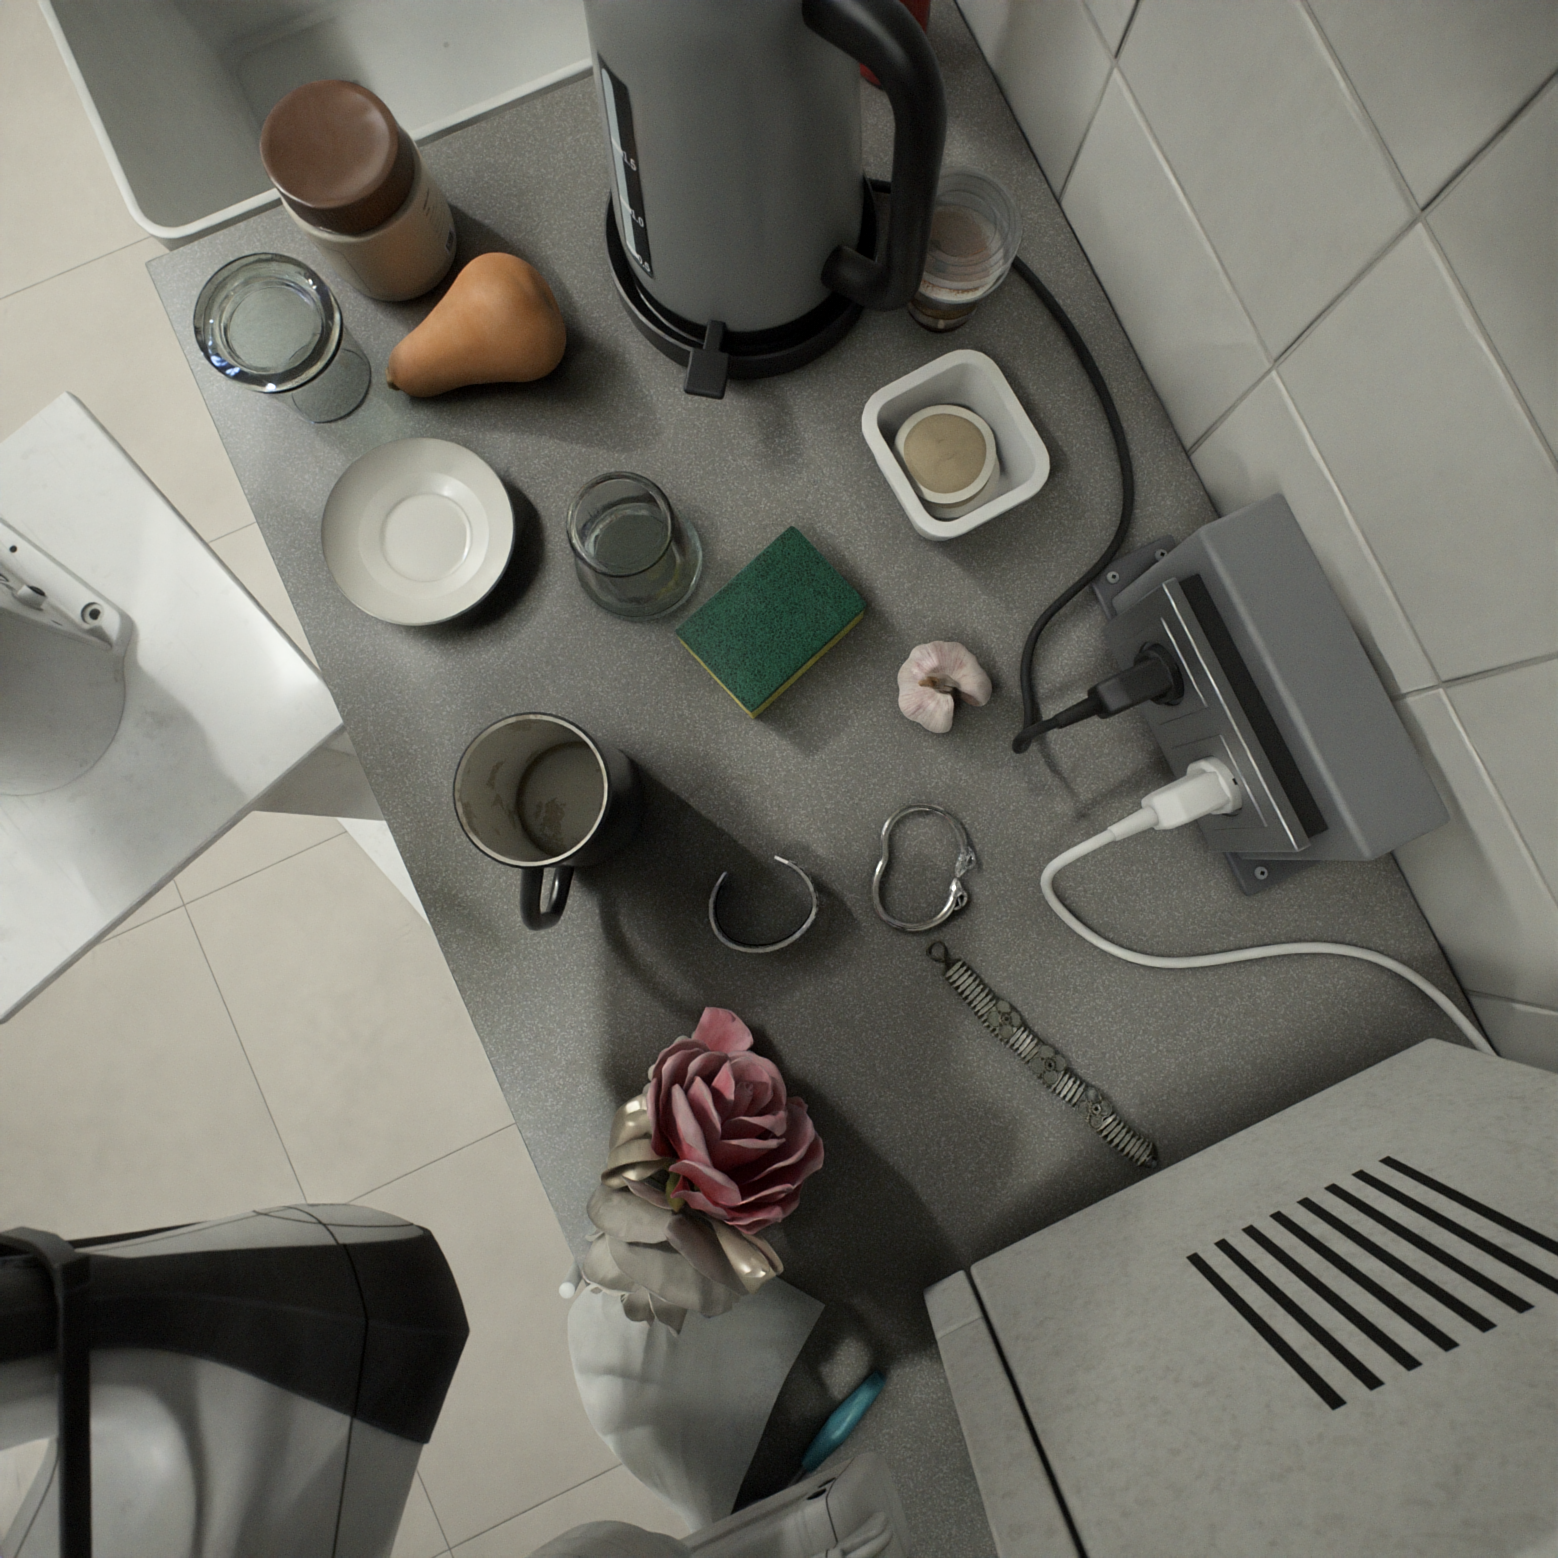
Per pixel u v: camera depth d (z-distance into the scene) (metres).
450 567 0.503
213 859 1.384
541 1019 0.490
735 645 0.475
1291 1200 0.398
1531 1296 0.293
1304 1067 0.493
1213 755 0.430
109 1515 0.185
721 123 0.363
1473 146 0.306
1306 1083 0.492
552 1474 1.319
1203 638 0.404
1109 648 0.511
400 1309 0.226
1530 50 0.278
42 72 1.483
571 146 0.530
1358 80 0.334
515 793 0.487
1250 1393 0.306
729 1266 0.410
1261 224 0.406
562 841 0.491
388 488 0.503
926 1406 0.476
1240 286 0.435
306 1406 0.204
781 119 0.368
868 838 0.500
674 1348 0.474
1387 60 0.320
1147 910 0.499
